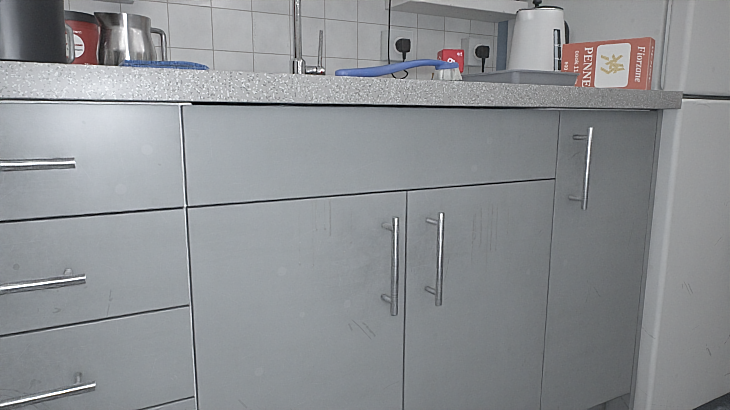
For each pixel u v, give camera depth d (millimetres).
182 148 720
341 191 828
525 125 999
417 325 945
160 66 663
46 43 630
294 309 819
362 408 913
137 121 669
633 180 1188
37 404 662
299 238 804
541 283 1090
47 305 651
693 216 1280
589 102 1018
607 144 1125
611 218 1170
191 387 757
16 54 605
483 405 1060
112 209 670
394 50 1437
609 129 1120
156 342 723
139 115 669
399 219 890
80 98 600
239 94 687
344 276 854
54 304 654
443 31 1557
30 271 636
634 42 1137
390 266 896
